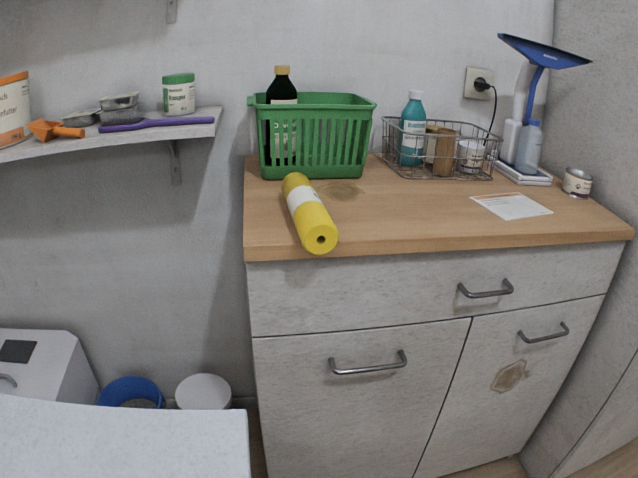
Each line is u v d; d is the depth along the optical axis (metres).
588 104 0.812
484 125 0.993
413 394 0.794
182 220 0.975
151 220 0.958
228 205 0.980
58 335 0.995
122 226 0.949
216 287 1.086
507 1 0.826
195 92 0.832
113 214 0.928
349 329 0.671
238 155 0.925
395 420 0.830
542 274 0.702
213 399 1.090
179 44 0.769
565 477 1.028
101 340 1.103
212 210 0.978
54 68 0.715
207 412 0.429
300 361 0.687
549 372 0.881
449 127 0.981
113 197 0.907
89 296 1.024
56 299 1.006
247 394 1.311
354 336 0.680
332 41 0.831
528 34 0.878
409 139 0.851
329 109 0.709
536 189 0.836
